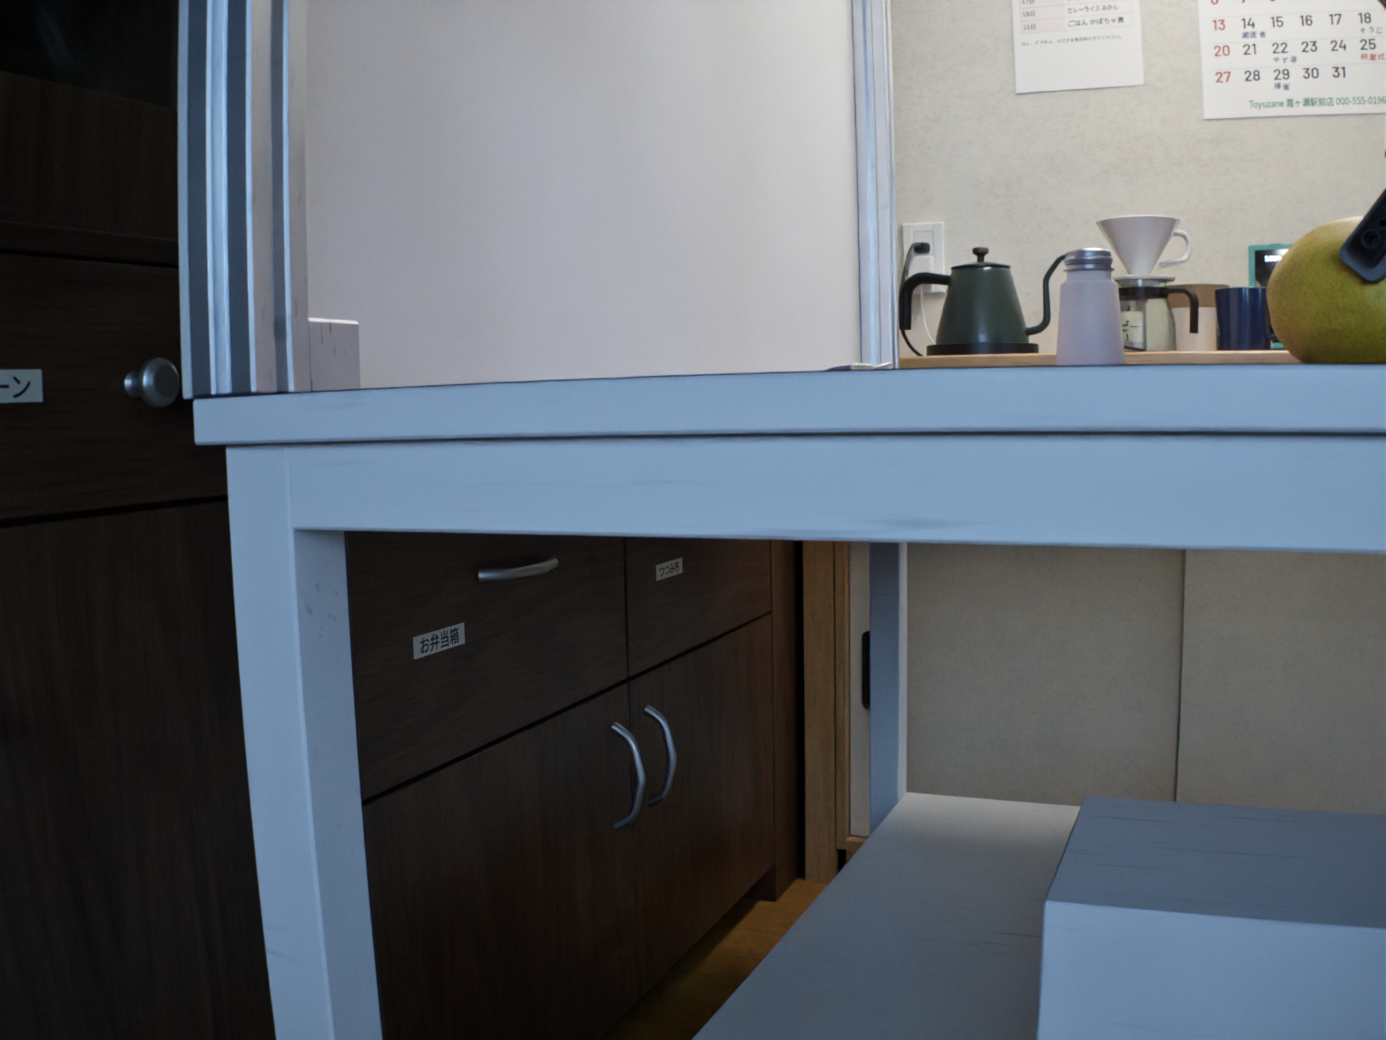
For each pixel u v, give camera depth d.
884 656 1.572
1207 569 1.649
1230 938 0.670
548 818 1.207
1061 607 1.748
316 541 0.567
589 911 1.290
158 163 0.856
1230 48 1.859
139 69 0.930
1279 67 1.833
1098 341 0.950
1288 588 1.609
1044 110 1.988
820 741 1.894
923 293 2.096
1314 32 1.805
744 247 1.184
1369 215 0.483
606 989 1.328
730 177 1.149
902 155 2.089
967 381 0.415
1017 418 0.410
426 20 0.708
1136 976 0.693
